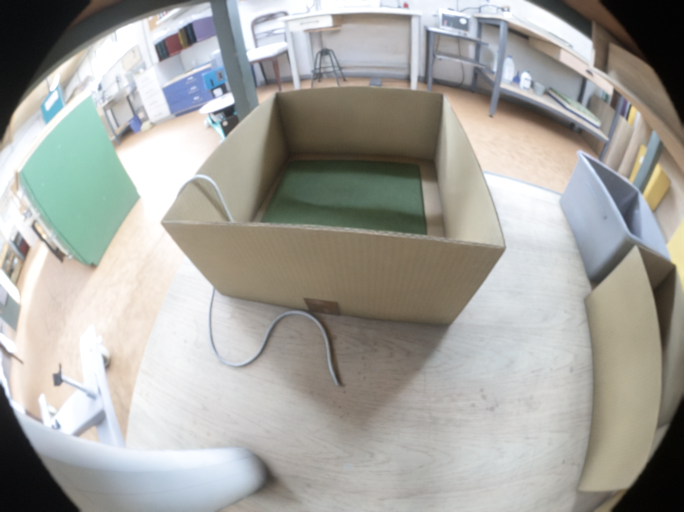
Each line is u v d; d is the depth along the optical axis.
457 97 1.615
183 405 0.307
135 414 0.281
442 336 0.359
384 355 0.352
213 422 0.295
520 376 0.300
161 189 1.159
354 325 0.382
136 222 1.023
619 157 0.996
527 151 1.140
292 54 1.447
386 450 0.270
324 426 0.297
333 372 0.338
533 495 0.158
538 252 0.426
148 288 0.773
